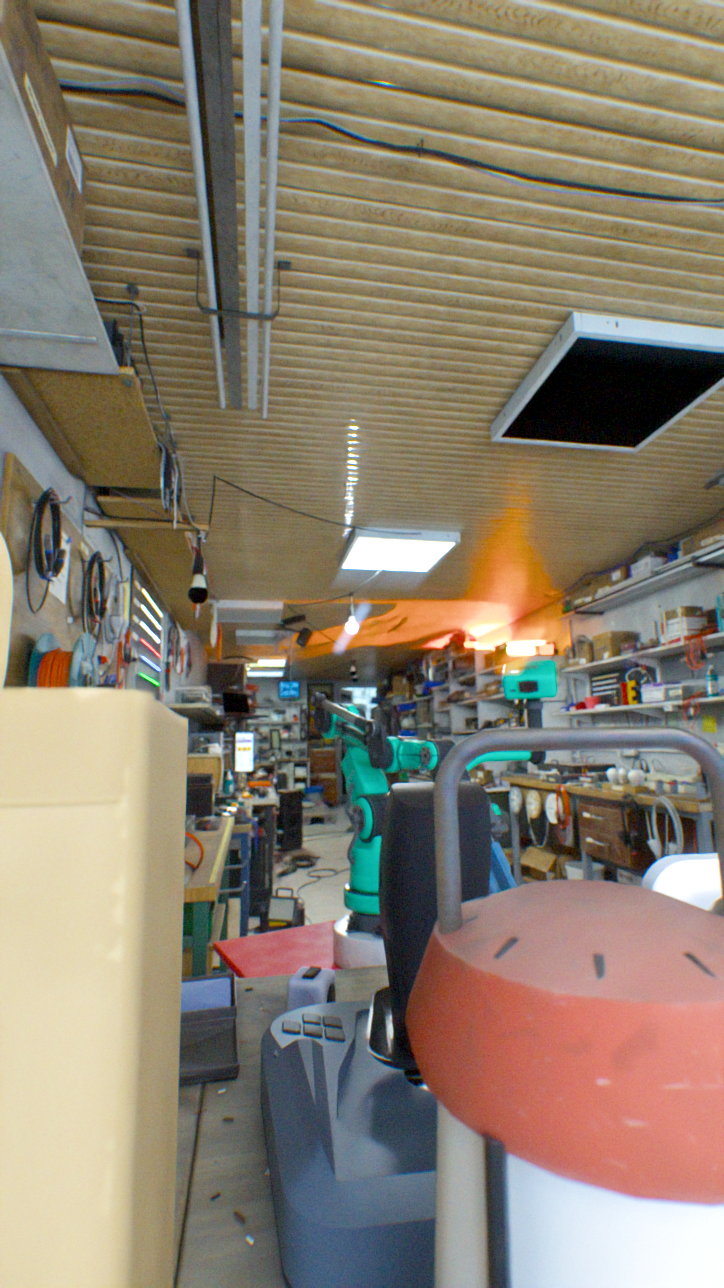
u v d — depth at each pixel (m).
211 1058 0.410
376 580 4.232
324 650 7.474
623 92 1.038
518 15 0.923
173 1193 0.191
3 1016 0.086
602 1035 0.105
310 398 1.959
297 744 10.477
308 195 1.223
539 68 0.998
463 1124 0.115
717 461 2.462
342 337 1.668
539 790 3.855
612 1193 0.102
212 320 1.377
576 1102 0.101
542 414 1.978
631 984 0.110
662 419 2.019
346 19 0.925
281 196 1.224
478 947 0.130
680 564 3.243
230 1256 0.256
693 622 3.221
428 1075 0.125
